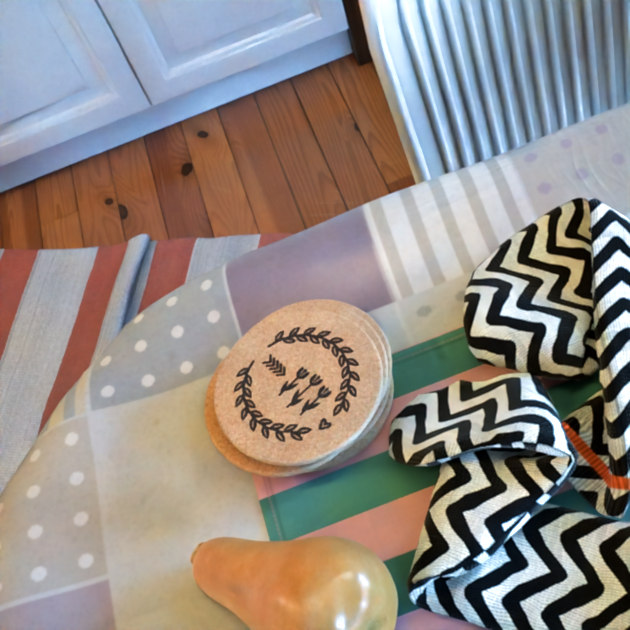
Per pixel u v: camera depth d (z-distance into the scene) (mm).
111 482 518
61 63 1616
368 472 484
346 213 593
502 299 494
